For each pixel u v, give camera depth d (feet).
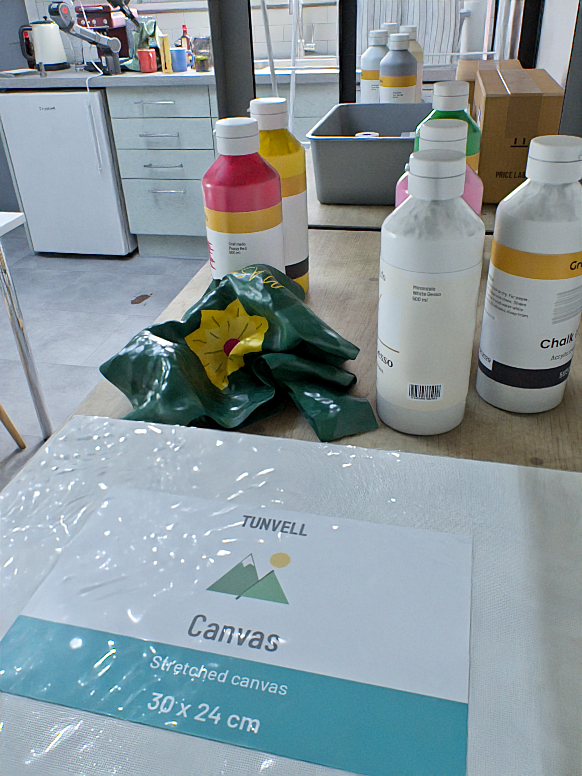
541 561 0.981
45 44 11.062
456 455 1.582
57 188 11.314
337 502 1.111
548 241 1.471
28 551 1.047
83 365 8.660
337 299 2.368
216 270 1.990
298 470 1.187
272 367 1.748
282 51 11.251
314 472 1.181
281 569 0.990
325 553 1.013
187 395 1.632
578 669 0.829
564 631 0.877
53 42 11.098
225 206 1.856
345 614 0.915
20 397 8.053
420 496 1.114
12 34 12.508
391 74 4.063
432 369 1.545
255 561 1.006
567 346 1.626
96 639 0.899
